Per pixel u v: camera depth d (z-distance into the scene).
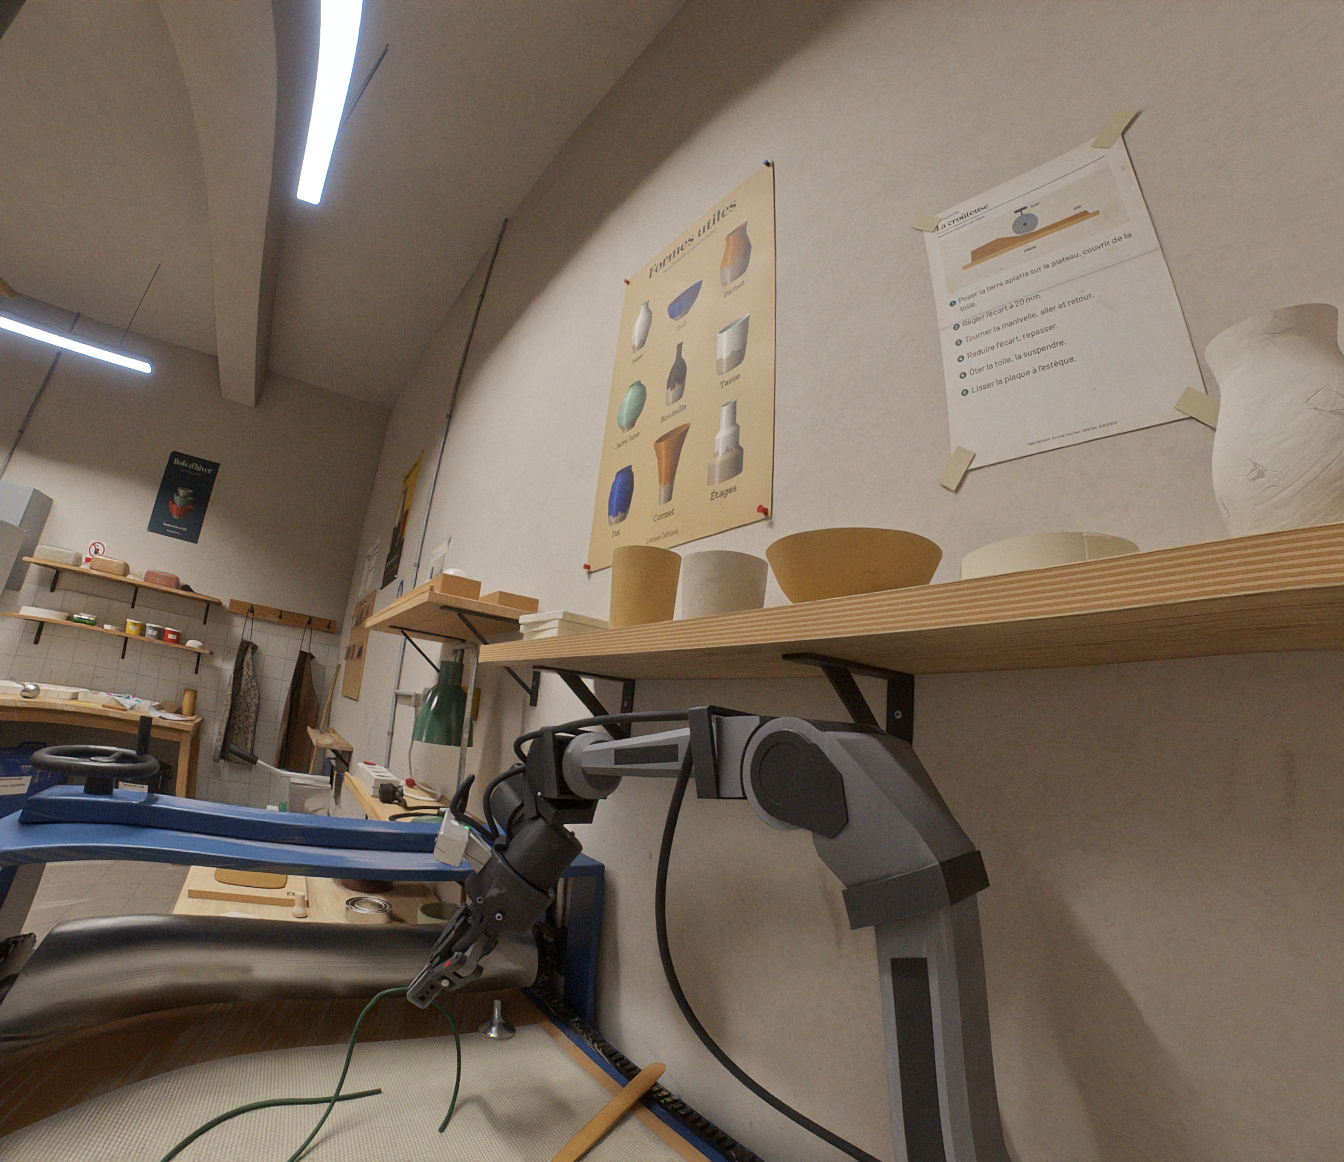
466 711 0.953
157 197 2.002
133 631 2.800
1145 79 0.341
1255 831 0.235
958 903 0.233
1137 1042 0.250
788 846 0.508
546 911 0.782
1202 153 0.305
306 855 0.518
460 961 0.413
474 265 2.697
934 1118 0.191
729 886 0.553
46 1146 0.323
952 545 0.444
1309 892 0.215
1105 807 0.307
